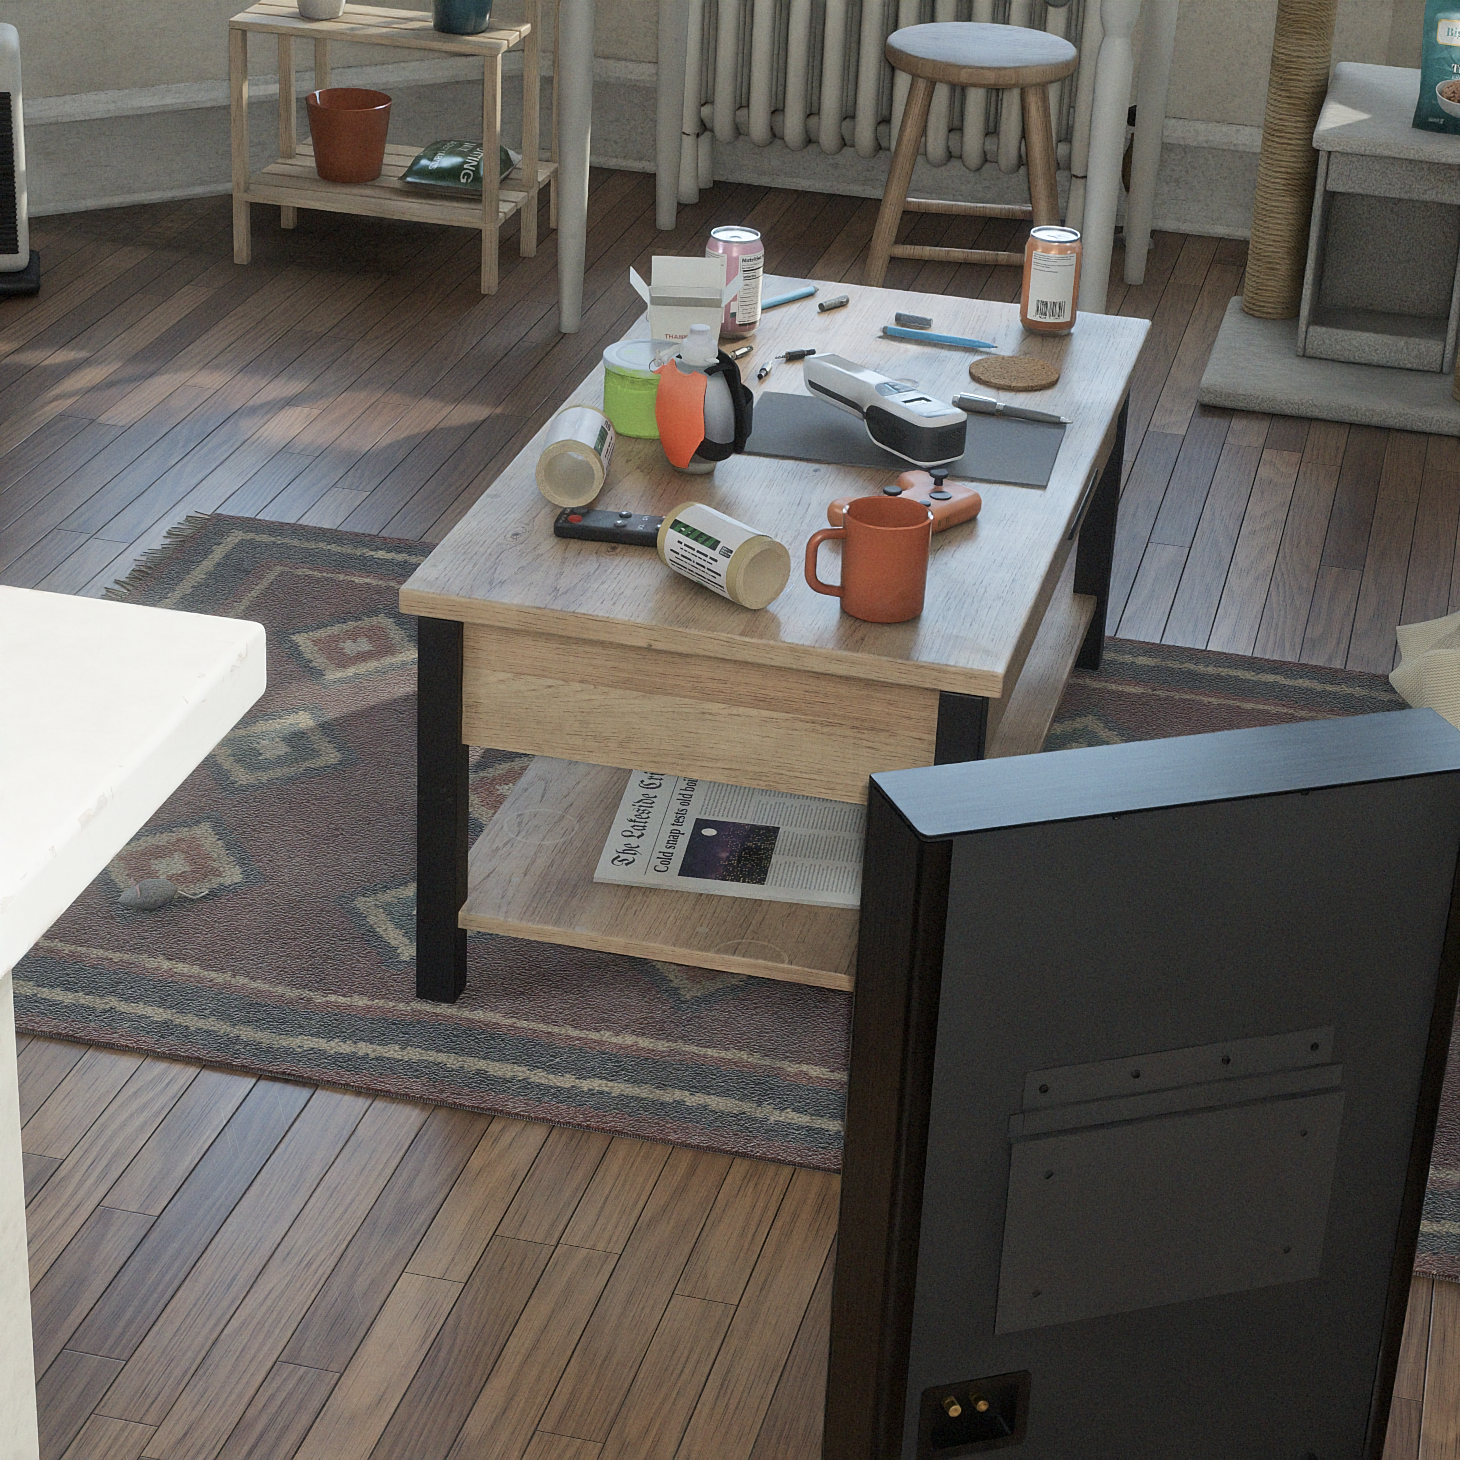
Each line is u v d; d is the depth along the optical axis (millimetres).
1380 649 4068
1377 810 2245
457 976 3172
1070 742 3771
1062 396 3550
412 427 4625
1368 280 5149
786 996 3217
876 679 2916
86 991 3166
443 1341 2695
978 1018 2206
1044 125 4887
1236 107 5565
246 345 4910
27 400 4655
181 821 3496
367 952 3259
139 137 5497
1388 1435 2637
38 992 3161
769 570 3003
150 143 5511
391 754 3665
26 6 5317
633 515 3139
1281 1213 2359
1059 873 2177
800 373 3580
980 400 3488
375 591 4078
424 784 3081
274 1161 2924
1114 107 4669
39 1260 2772
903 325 3744
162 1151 2931
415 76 5717
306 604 4032
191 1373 2641
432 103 5759
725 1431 2604
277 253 5325
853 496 3254
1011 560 3121
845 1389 2369
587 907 3162
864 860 2218
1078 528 3561
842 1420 2382
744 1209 2889
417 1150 2951
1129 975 2234
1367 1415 2495
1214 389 4831
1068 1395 2381
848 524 2946
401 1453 2561
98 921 3292
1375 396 4811
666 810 3341
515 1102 3020
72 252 5282
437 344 4953
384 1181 2903
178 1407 2601
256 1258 2789
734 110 5596
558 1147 2966
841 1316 2360
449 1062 3078
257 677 802
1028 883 2171
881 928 2201
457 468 4489
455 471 4478
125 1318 2704
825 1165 2947
